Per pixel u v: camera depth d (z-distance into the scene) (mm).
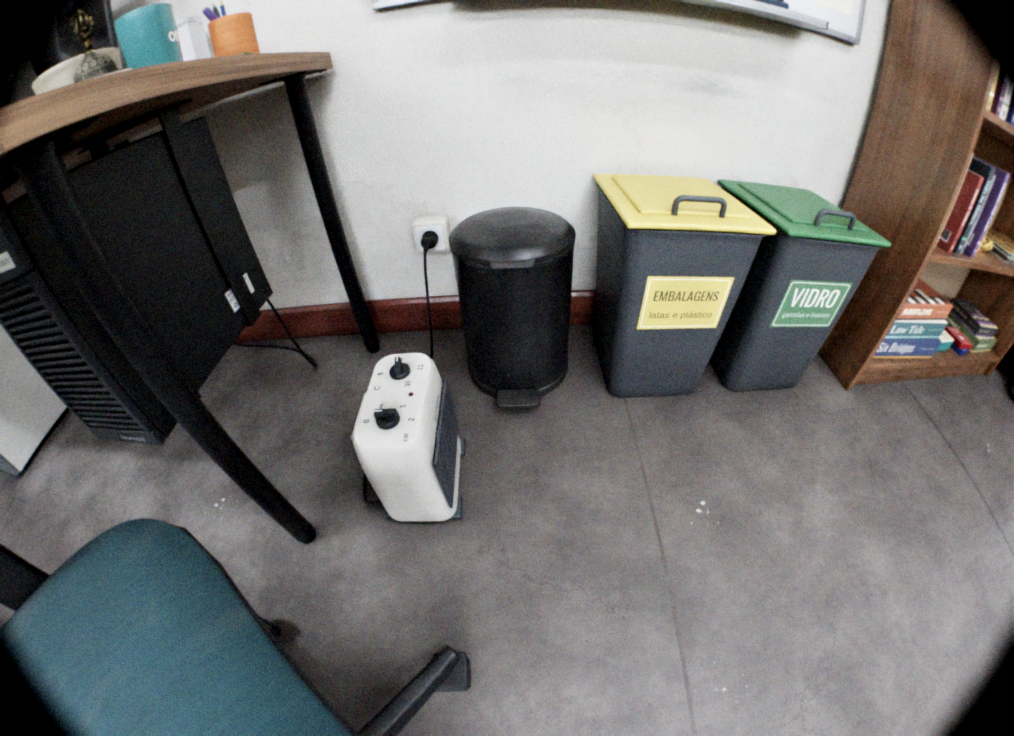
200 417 392
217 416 879
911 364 758
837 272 599
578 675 462
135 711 119
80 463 748
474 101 696
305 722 148
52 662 120
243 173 770
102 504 659
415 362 624
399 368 583
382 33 592
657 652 474
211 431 410
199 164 471
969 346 741
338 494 711
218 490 712
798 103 639
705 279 630
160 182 400
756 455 717
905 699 314
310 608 541
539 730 407
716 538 600
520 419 837
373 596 562
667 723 395
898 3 393
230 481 730
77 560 192
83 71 248
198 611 183
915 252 567
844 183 750
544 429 813
